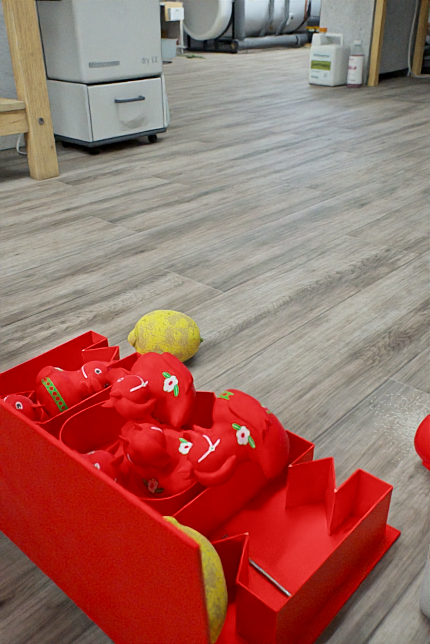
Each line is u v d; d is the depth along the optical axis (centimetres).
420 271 109.7
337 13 331.7
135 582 36.3
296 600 44.4
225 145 205.0
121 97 191.8
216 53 534.8
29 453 39.5
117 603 40.5
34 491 42.3
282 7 556.9
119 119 193.9
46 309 97.9
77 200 150.7
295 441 59.6
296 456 60.3
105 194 155.1
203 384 78.4
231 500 56.6
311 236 126.4
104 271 111.3
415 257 115.6
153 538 31.6
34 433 37.1
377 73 330.9
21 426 38.2
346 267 111.7
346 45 326.6
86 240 125.7
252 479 58.3
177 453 57.1
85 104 183.3
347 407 73.7
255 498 59.6
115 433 67.1
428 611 47.8
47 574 49.8
